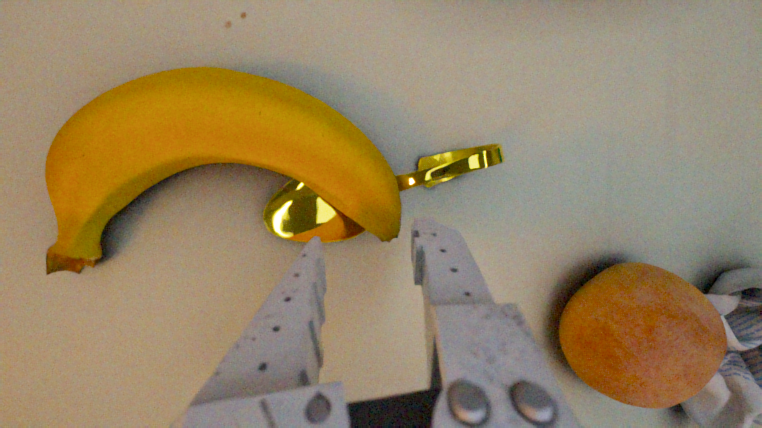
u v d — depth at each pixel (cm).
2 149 13.0
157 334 15.0
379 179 13.0
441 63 17.3
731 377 22.0
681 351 15.9
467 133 18.0
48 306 13.9
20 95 13.0
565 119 19.5
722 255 24.0
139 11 13.7
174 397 15.4
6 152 13.1
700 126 22.3
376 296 17.5
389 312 17.8
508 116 18.5
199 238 15.1
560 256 20.3
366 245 17.1
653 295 16.8
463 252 9.4
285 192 15.3
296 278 9.0
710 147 22.7
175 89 11.1
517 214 19.3
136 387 15.0
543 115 19.1
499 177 18.7
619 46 20.0
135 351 14.8
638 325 16.4
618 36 19.9
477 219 18.6
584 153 20.1
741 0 22.2
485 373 5.0
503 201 18.9
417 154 17.4
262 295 16.0
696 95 22.0
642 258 22.0
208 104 11.1
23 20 12.8
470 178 18.3
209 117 11.2
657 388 16.5
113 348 14.6
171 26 14.1
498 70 18.1
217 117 11.3
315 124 12.0
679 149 22.0
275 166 12.3
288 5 15.2
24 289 13.6
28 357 13.8
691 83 21.7
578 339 18.3
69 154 11.0
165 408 15.4
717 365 16.4
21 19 12.8
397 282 17.7
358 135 13.2
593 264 21.0
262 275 15.9
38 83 13.1
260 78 12.4
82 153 11.0
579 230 20.5
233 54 14.8
